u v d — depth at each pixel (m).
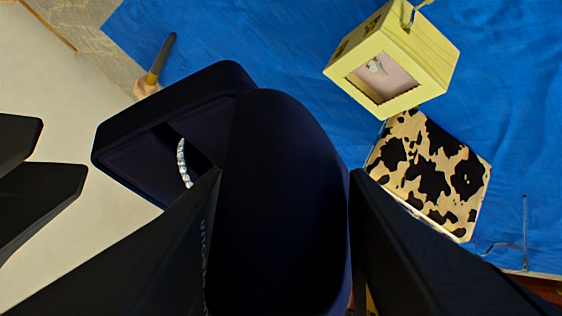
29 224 0.129
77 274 0.052
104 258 0.056
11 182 0.139
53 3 0.584
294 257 0.076
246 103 0.094
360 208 0.083
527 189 0.391
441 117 0.375
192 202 0.076
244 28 0.414
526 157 0.354
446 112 0.366
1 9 1.049
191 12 0.434
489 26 0.264
